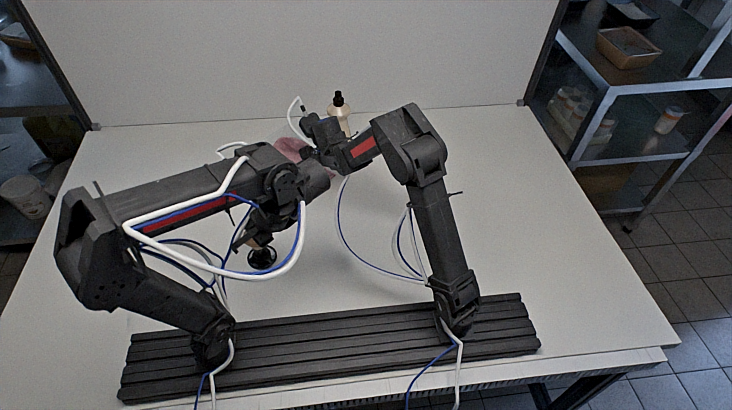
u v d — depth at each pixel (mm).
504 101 1426
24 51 1517
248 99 1293
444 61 1282
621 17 1705
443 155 698
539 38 1267
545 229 1084
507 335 851
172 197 506
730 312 1910
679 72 1494
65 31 1082
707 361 1760
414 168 674
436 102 1392
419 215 729
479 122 1367
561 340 891
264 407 792
